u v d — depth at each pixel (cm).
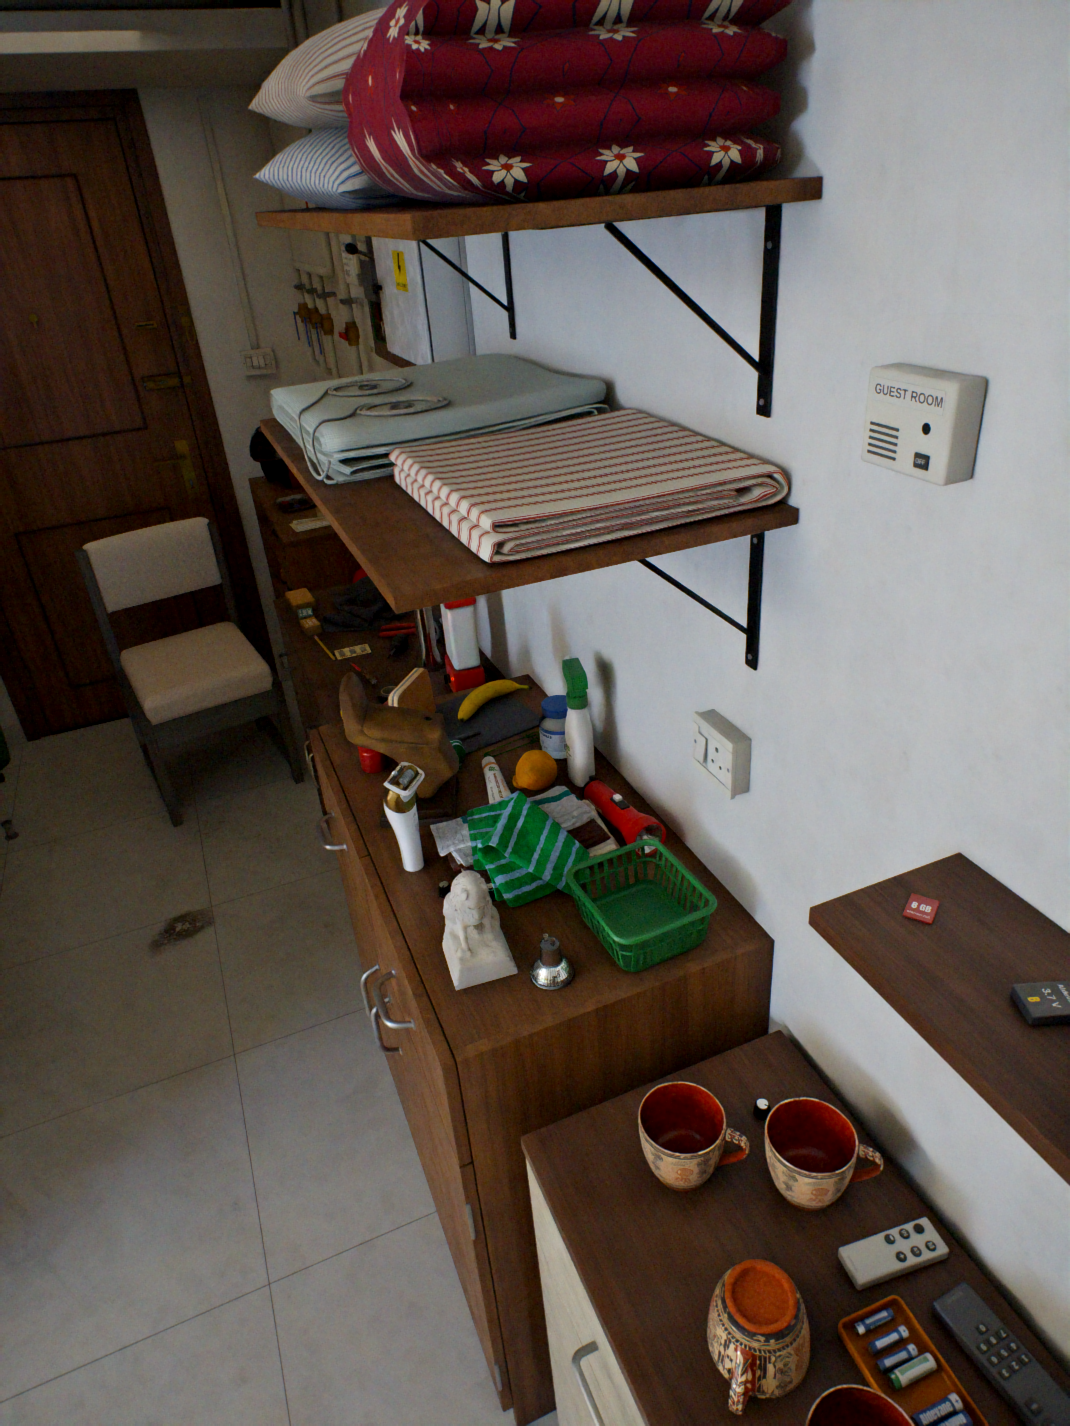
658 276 87.9
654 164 79.2
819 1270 100.6
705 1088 121.1
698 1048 130.5
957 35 67.4
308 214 106.4
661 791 149.5
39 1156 209.4
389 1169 200.2
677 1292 99.6
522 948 128.6
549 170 76.8
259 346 345.0
